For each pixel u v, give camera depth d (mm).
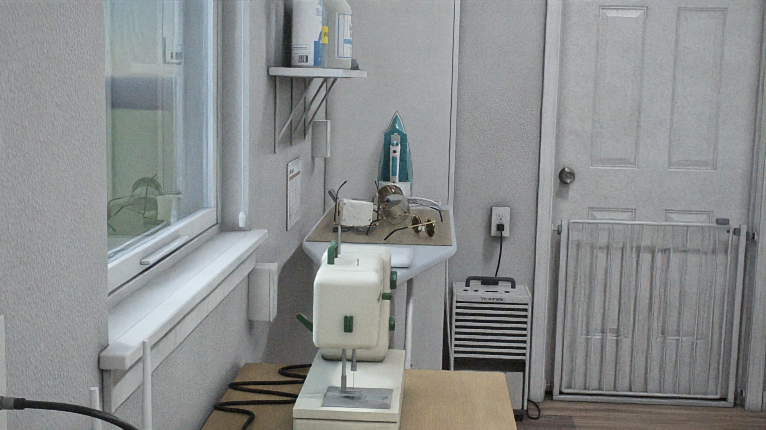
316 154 3134
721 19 4075
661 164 4159
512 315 3906
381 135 3499
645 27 4092
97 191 1153
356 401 1579
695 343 4171
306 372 1985
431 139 3492
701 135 4135
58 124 1027
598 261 4228
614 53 4109
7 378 922
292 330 2828
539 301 4140
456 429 1684
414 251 2366
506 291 3934
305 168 2999
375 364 1790
